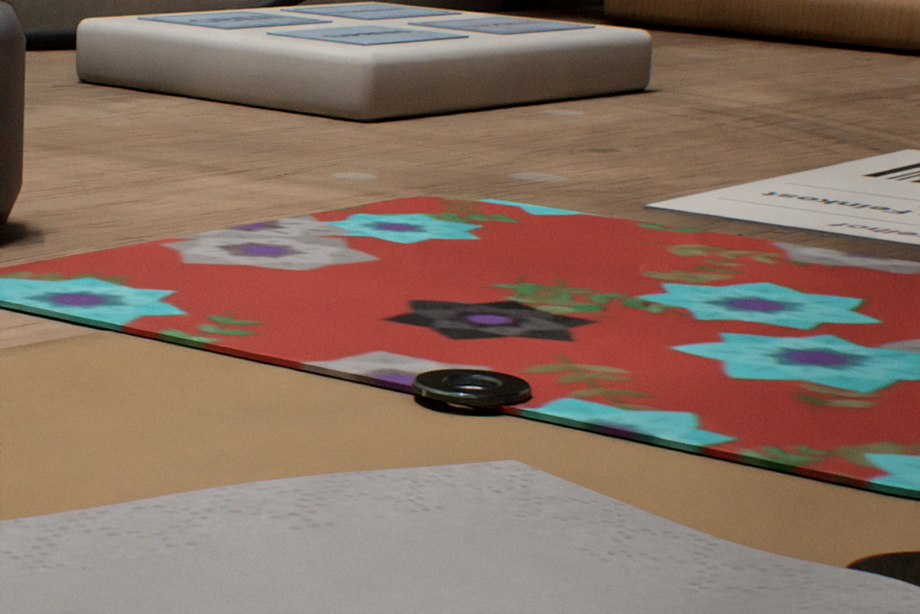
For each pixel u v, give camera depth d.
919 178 0.636
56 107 0.728
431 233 0.526
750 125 0.741
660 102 0.792
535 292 0.466
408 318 0.439
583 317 0.445
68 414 0.365
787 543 0.315
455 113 0.746
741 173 0.641
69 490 0.326
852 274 0.496
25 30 0.880
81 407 0.370
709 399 0.386
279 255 0.495
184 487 0.328
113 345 0.416
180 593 0.284
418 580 0.290
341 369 0.398
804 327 0.443
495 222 0.543
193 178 0.602
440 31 0.785
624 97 0.802
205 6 0.985
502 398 0.377
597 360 0.410
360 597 0.284
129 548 0.300
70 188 0.580
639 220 0.562
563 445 0.361
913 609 0.271
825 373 0.407
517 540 0.305
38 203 0.558
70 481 0.330
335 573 0.292
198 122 0.705
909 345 0.430
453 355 0.410
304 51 0.726
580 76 0.788
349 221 0.538
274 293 0.457
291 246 0.505
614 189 0.607
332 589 0.286
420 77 0.728
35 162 0.619
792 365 0.412
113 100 0.749
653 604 0.279
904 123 0.759
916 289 0.482
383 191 0.592
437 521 0.312
